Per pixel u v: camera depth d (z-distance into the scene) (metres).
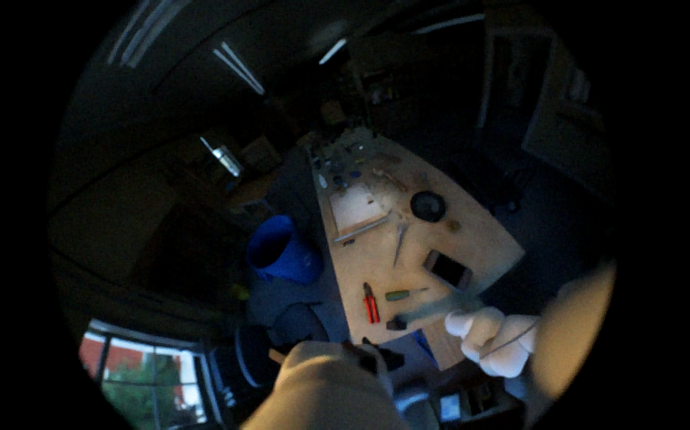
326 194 1.180
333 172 1.361
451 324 0.393
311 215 2.371
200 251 1.567
